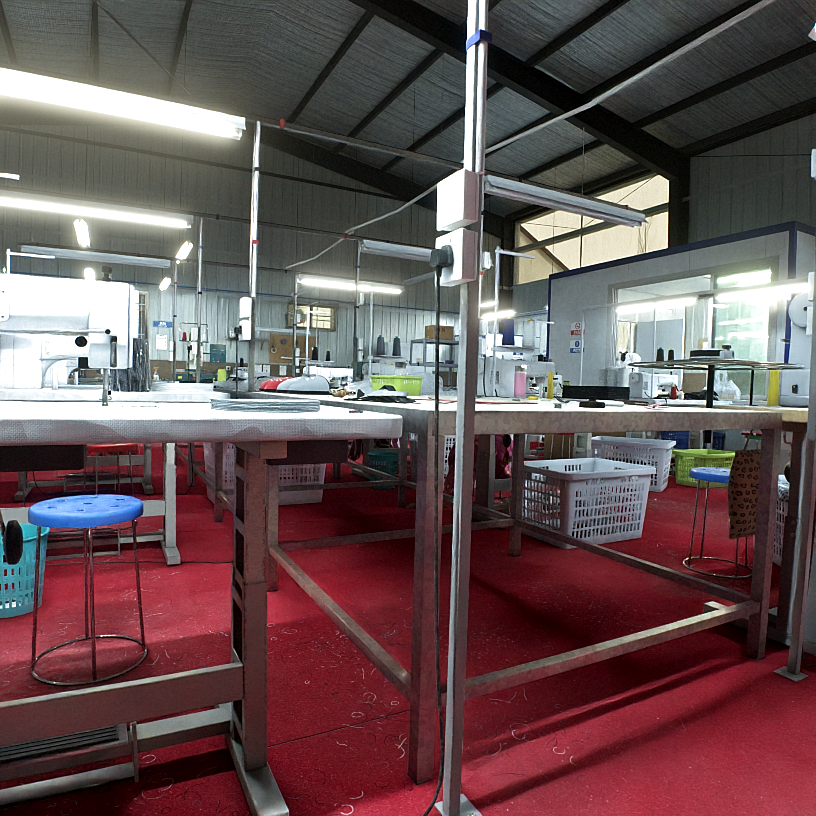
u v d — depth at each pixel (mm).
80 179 10503
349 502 3939
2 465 957
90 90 2153
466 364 1005
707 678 1594
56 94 2111
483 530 3265
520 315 14920
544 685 1552
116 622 1864
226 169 11743
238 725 1140
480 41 970
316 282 6100
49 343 2412
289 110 11346
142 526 3110
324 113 11234
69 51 8777
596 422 1315
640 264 7532
